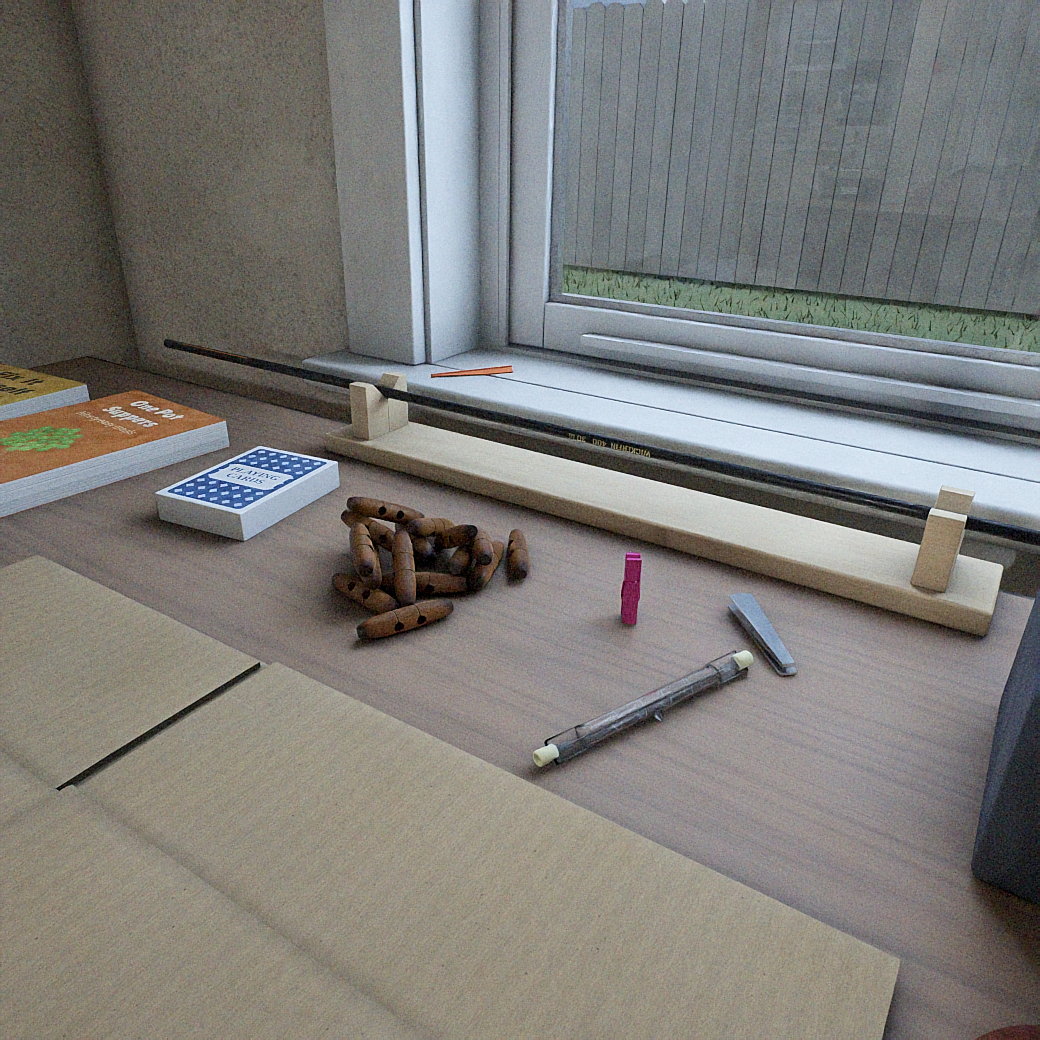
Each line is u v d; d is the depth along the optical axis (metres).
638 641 0.383
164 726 0.316
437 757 0.299
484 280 0.748
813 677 0.360
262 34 0.691
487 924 0.237
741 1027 0.211
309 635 0.383
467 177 0.697
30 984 0.218
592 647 0.378
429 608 0.388
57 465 0.513
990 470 0.508
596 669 0.362
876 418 0.599
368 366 0.707
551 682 0.353
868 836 0.279
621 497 0.500
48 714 0.317
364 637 0.375
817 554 0.436
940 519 0.389
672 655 0.373
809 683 0.356
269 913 0.239
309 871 0.252
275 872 0.252
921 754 0.316
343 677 0.354
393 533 0.442
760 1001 0.217
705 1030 0.210
